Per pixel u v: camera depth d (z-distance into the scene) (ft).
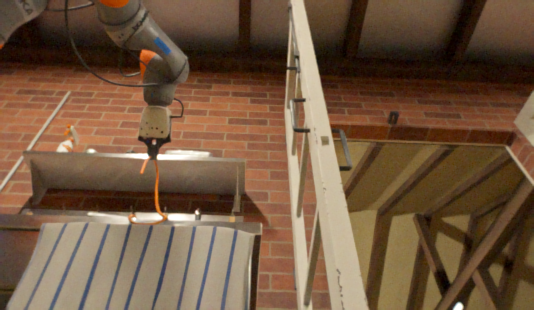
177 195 6.149
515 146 7.807
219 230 2.862
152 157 4.174
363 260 27.280
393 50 9.893
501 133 7.902
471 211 25.845
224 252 2.735
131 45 3.802
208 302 2.390
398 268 27.498
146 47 3.855
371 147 17.454
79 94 8.224
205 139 7.250
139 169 5.854
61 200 5.969
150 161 5.747
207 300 2.397
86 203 5.944
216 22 9.463
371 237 26.735
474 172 20.219
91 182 6.045
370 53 9.953
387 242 26.862
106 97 8.180
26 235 3.046
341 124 7.797
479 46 9.800
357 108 8.264
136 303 2.396
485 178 19.867
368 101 8.493
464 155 18.497
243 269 2.697
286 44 9.816
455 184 21.737
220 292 2.494
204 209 5.952
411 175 20.698
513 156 7.855
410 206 25.256
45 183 6.069
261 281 5.062
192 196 6.146
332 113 8.081
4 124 7.339
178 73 4.133
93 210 5.846
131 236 2.811
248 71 9.228
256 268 3.416
